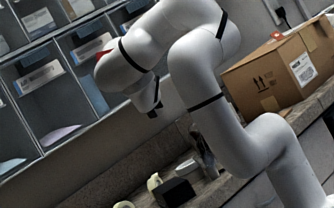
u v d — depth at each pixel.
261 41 2.741
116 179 2.128
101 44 2.021
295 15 2.921
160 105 1.702
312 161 1.897
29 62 1.835
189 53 1.372
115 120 2.221
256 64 2.093
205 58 1.375
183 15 1.456
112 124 2.210
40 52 1.864
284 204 1.465
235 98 2.182
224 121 1.364
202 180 1.791
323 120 1.979
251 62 2.101
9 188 1.945
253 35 2.725
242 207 1.697
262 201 1.742
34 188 1.988
